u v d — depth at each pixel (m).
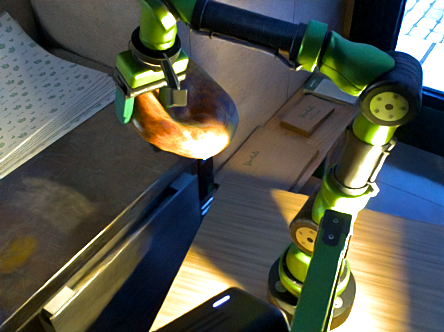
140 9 1.283
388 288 1.052
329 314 0.665
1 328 0.874
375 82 0.626
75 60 1.499
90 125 1.272
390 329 0.985
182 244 1.400
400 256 1.110
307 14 1.933
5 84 1.379
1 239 1.010
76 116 1.291
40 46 1.563
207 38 1.410
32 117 1.279
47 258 0.974
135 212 1.098
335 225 0.568
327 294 0.505
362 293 1.044
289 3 1.768
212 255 1.121
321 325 0.481
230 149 1.794
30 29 1.559
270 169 1.736
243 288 1.058
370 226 1.174
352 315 1.008
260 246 1.137
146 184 1.116
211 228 1.178
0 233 1.021
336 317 0.957
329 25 2.174
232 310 0.334
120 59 0.731
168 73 0.706
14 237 1.013
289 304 0.976
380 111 0.648
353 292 0.993
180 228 1.355
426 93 2.316
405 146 2.512
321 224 0.571
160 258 1.321
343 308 0.968
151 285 1.334
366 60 0.623
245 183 1.283
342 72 0.634
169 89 0.692
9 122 1.264
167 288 1.421
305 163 1.756
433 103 2.317
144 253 1.241
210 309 0.345
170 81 0.703
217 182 1.695
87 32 1.453
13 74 1.407
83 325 1.129
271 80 1.877
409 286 1.054
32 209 1.067
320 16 2.050
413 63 0.645
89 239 1.006
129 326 1.313
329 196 0.796
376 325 0.991
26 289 0.924
